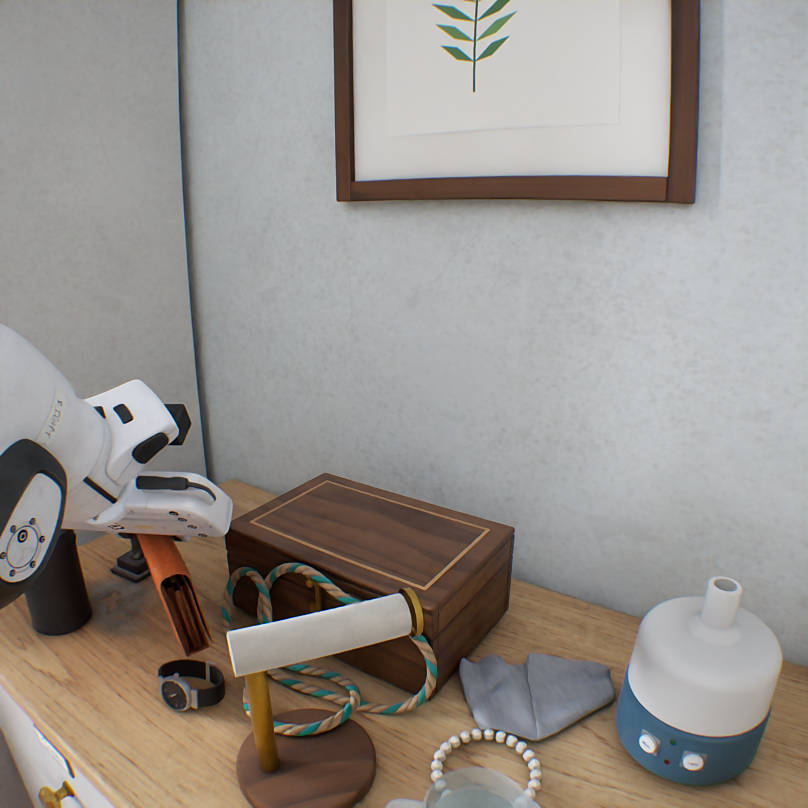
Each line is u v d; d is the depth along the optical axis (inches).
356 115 28.15
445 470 30.87
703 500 23.66
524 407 27.46
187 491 19.33
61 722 19.52
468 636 22.97
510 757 18.73
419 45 25.33
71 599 24.25
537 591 27.84
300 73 29.91
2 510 12.99
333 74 28.79
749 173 19.77
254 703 16.59
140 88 32.24
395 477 32.90
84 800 21.45
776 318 20.48
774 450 21.57
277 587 24.33
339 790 16.93
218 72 33.18
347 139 28.38
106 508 18.27
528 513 28.67
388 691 21.85
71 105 29.19
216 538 32.54
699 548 24.19
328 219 31.22
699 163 20.69
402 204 28.48
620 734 18.59
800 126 18.33
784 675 21.27
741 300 21.07
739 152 19.77
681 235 21.76
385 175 28.10
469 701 20.88
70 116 29.29
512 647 24.12
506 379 27.64
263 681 16.48
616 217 23.02
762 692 15.64
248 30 31.15
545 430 27.13
